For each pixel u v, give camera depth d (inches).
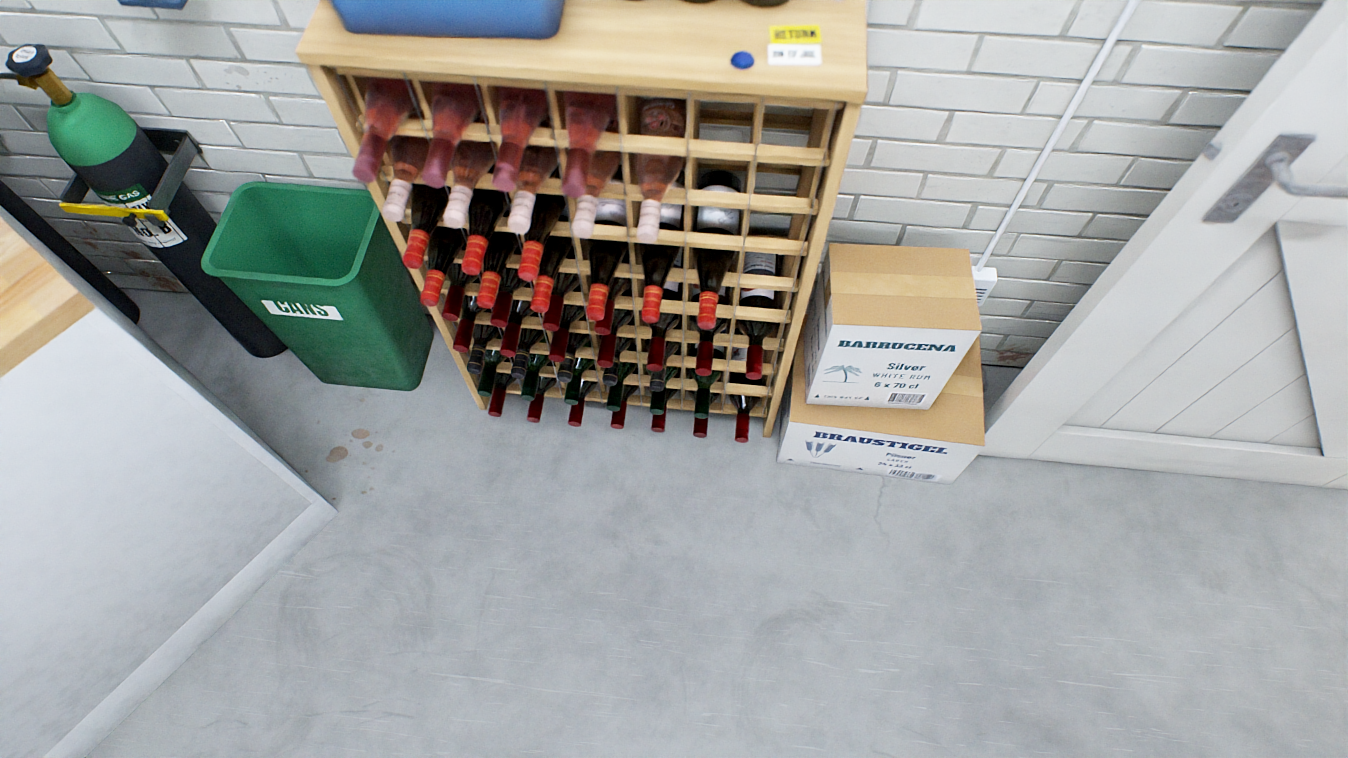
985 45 47.36
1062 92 49.75
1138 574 69.56
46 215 74.74
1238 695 64.77
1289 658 66.07
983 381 78.84
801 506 72.91
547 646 67.29
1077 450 71.64
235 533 62.74
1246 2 43.41
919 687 65.37
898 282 57.53
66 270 52.98
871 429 66.23
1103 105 50.29
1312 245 45.05
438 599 69.29
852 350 59.07
